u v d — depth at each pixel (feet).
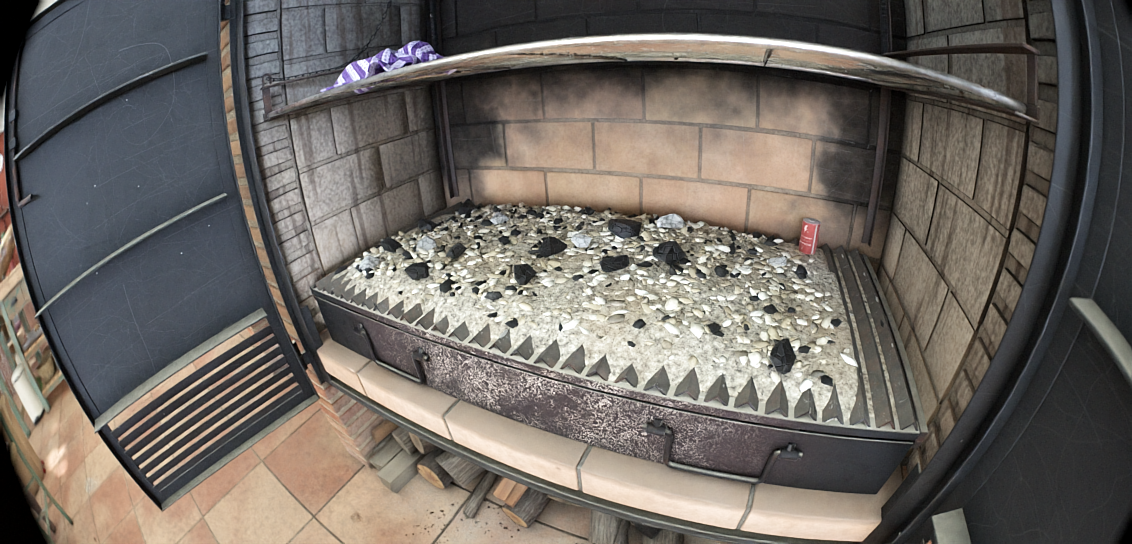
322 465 2.919
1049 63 0.386
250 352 1.833
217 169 1.512
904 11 1.517
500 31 2.611
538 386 1.607
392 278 2.070
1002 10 0.543
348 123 2.402
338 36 2.097
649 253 2.118
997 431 0.583
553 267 2.062
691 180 2.590
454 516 2.634
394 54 1.737
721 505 1.321
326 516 2.427
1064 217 0.424
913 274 1.638
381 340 2.018
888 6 1.476
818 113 2.040
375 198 2.781
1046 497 0.286
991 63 0.733
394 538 2.371
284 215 2.086
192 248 1.455
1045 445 0.367
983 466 0.602
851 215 2.204
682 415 1.368
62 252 0.598
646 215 2.656
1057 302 0.405
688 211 2.682
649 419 1.441
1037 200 0.587
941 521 0.628
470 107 2.998
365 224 2.732
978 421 0.734
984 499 0.543
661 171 2.637
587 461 1.578
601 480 1.524
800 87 2.020
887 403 1.103
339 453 3.085
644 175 2.710
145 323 1.189
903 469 1.237
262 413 1.923
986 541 0.445
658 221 2.411
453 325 1.781
